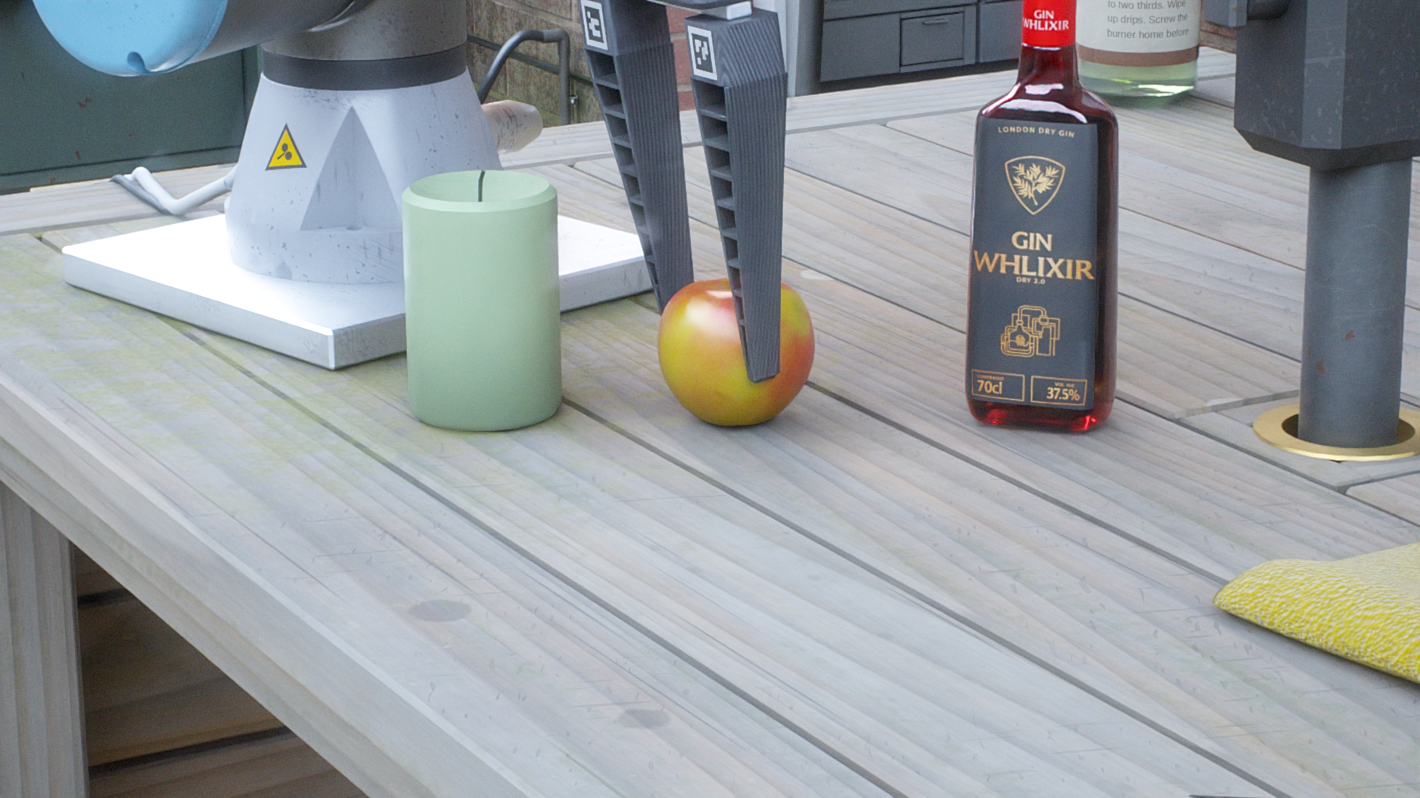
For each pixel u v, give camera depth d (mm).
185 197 1626
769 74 1226
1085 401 1290
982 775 988
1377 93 1230
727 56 1217
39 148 2075
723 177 1246
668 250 1326
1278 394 1353
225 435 1309
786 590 1139
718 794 975
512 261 1290
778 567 1161
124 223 1633
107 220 1647
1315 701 1041
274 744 1857
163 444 1298
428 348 1303
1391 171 1257
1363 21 1218
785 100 1234
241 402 1350
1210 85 1932
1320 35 1218
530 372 1306
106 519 1289
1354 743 1009
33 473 1552
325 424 1336
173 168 2121
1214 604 1111
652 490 1242
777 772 990
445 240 1286
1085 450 1282
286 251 1458
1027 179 1275
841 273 1537
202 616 1375
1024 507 1220
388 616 1117
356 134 1452
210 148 2130
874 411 1339
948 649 1086
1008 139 1274
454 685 1058
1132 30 1858
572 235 1532
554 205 1304
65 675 1665
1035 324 1288
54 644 1658
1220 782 982
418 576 1154
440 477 1259
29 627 1649
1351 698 1043
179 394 1362
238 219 1476
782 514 1220
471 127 1478
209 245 1520
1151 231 1607
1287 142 1238
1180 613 1115
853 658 1079
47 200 1684
